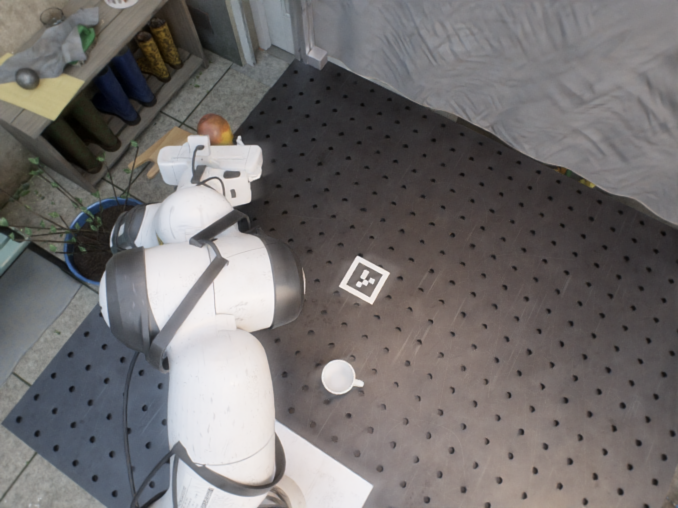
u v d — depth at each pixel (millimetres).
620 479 912
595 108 955
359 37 1139
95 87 2140
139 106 2115
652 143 948
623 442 935
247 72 2254
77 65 1691
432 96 1178
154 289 473
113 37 1746
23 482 1646
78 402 975
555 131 1054
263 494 500
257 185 1145
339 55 1258
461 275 1060
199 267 491
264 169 1161
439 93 1161
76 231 1485
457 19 955
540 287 1048
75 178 1925
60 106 1636
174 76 2170
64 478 1649
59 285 1886
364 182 1145
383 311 1033
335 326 1023
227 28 2066
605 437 939
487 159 1163
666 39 775
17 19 1690
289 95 1237
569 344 1003
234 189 886
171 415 467
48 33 1709
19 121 1621
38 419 964
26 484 1644
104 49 1727
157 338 461
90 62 1706
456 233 1095
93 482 922
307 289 1053
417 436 944
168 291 475
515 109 1076
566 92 955
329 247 1087
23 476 1653
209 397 442
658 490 904
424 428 949
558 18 845
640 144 968
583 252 1075
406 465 926
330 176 1151
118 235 803
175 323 467
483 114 1151
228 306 497
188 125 2154
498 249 1080
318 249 1086
